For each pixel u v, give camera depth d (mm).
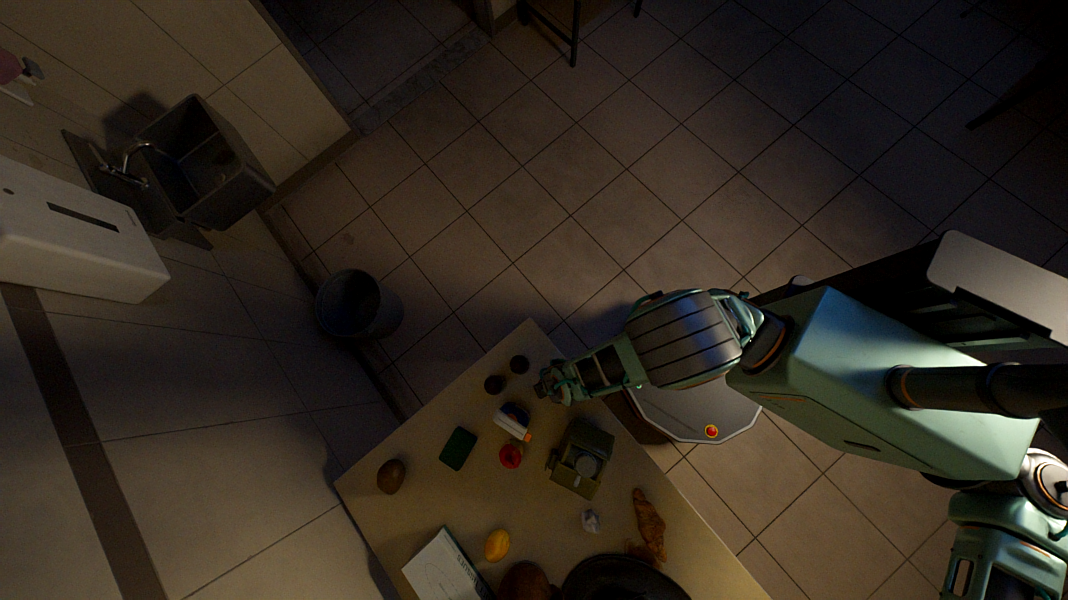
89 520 537
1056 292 488
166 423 738
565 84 2086
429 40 2263
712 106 1957
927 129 1806
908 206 1731
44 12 1071
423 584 854
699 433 1375
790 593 1442
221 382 935
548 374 680
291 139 1863
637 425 1639
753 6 2072
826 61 1947
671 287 1762
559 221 1900
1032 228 1652
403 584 923
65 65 1175
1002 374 420
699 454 1587
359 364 1731
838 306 587
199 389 863
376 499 976
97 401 658
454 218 1968
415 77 2207
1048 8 1883
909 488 1479
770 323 634
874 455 652
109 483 589
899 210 1732
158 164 1230
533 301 1819
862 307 583
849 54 1942
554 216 1910
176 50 1322
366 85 2235
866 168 1794
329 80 2275
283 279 1679
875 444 600
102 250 758
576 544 903
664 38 2086
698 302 362
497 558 867
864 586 1422
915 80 1870
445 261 1917
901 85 1872
